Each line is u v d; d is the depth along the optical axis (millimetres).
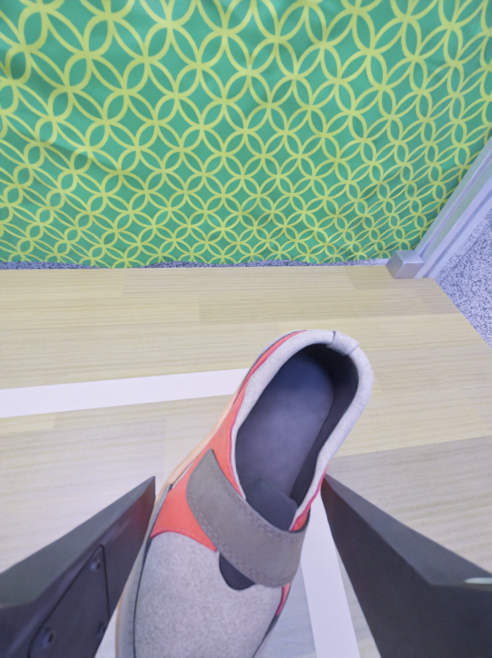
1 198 330
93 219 351
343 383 126
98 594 70
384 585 69
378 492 256
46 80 246
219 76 266
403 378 341
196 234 403
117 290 386
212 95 278
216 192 354
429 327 403
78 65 242
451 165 380
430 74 289
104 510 82
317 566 217
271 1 233
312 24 251
